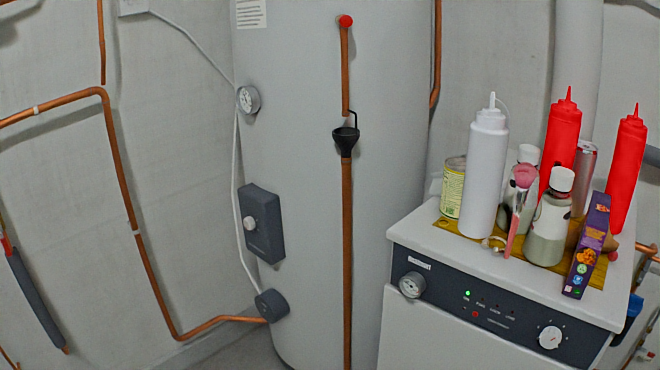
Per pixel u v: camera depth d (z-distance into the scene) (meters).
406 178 0.976
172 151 1.092
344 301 1.005
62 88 0.775
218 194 1.266
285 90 0.831
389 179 0.937
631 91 0.737
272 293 1.130
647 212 0.786
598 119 0.841
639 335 0.854
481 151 0.579
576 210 0.668
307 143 0.870
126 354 1.111
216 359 1.386
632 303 0.743
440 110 1.215
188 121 1.105
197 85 1.091
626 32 0.688
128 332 1.105
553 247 0.534
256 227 0.995
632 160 0.539
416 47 0.847
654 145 0.725
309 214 0.950
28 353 0.799
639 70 0.698
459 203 0.688
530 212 0.624
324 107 0.828
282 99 0.843
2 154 0.678
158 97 1.006
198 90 1.099
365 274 1.036
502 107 1.055
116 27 0.838
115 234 1.008
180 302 1.253
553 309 0.493
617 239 0.596
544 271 0.547
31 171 0.759
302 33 0.763
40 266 0.823
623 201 0.575
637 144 0.523
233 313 1.464
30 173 0.758
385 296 0.759
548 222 0.530
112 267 1.020
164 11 0.928
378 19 0.761
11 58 0.630
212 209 1.264
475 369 0.643
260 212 0.952
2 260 0.718
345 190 0.857
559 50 0.694
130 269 1.072
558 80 0.720
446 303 0.650
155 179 1.072
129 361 1.124
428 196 1.368
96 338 1.007
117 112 0.922
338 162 0.882
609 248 0.527
